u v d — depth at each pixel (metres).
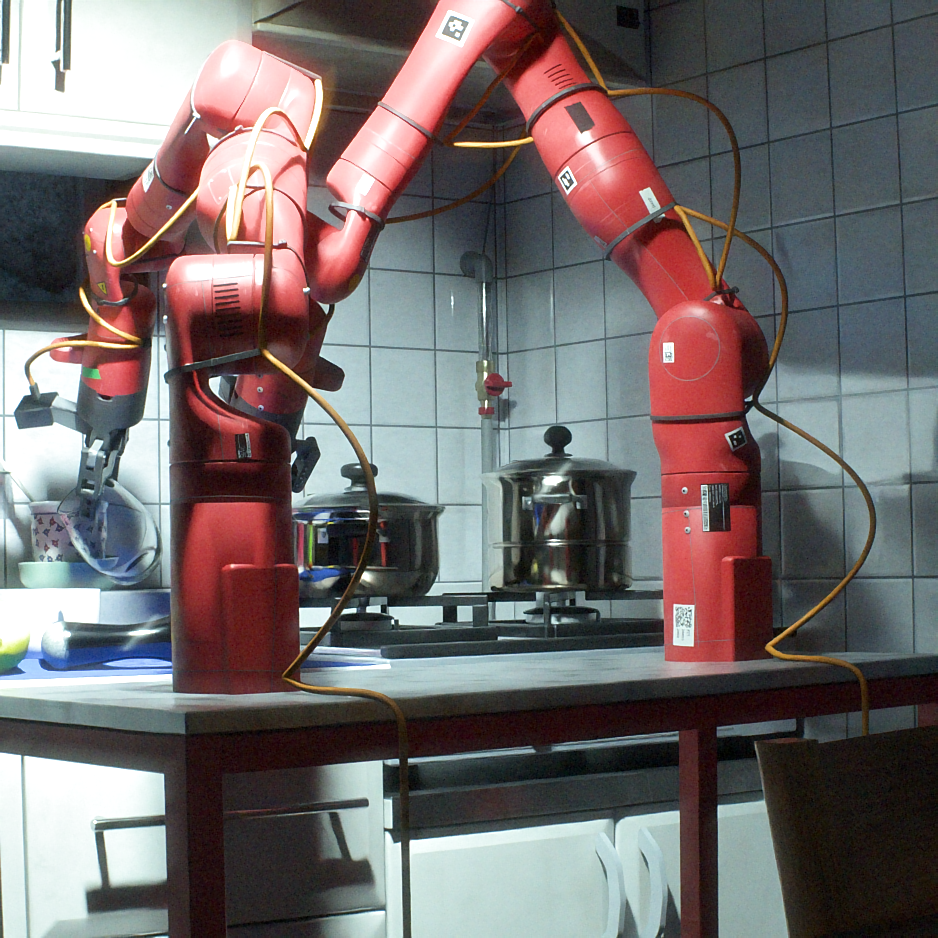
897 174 2.414
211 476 1.562
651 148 2.764
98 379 2.269
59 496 2.606
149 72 2.331
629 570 2.590
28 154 2.480
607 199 1.993
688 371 1.930
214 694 1.554
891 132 2.421
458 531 2.958
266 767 1.416
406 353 2.920
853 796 1.311
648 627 2.552
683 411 1.934
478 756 2.233
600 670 1.811
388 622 2.434
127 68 2.315
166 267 2.229
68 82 2.272
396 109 2.050
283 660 1.574
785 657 1.877
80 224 2.734
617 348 2.816
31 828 1.925
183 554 1.572
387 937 2.155
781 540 2.564
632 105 2.795
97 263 2.194
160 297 2.701
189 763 1.373
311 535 2.377
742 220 2.624
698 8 2.691
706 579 1.919
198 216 1.756
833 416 2.496
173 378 1.573
